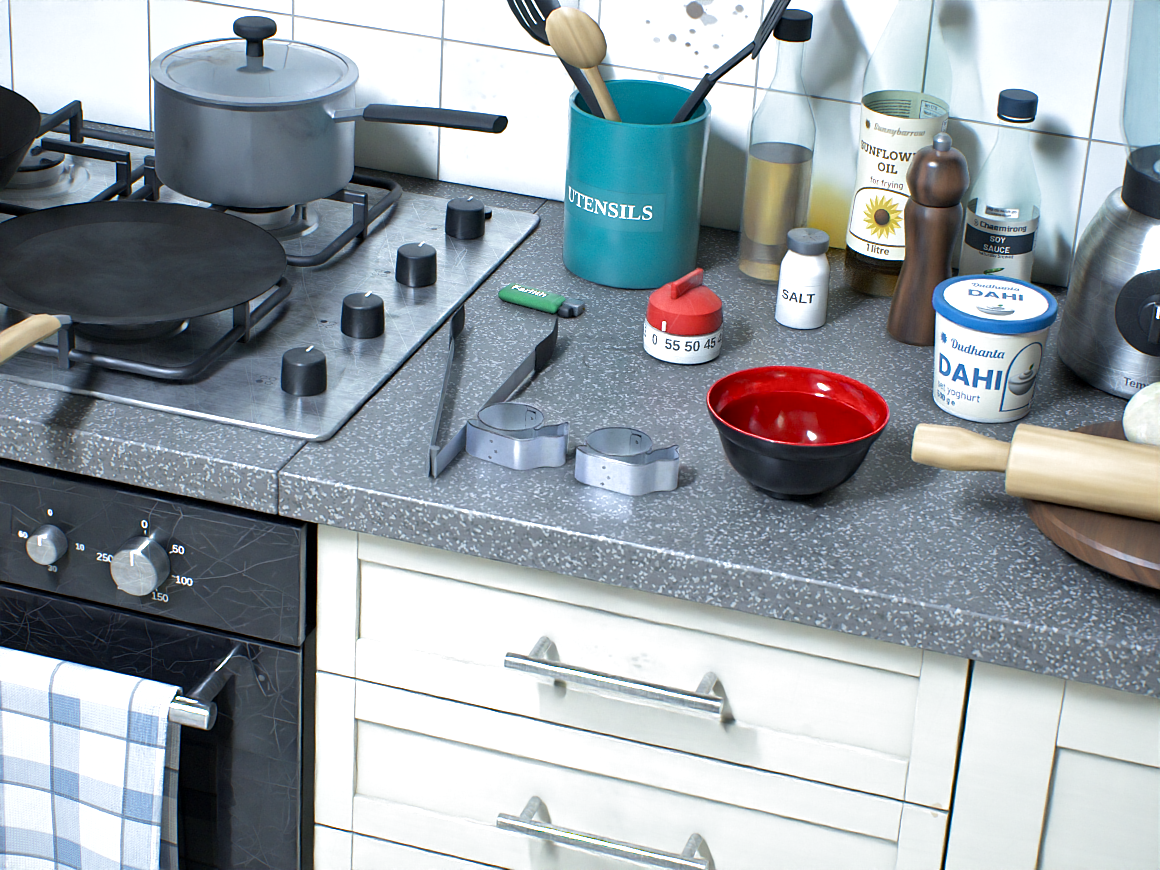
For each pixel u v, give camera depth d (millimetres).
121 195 2394
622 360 2146
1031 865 1900
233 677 2029
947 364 2070
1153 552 1809
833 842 1952
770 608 1851
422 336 2153
